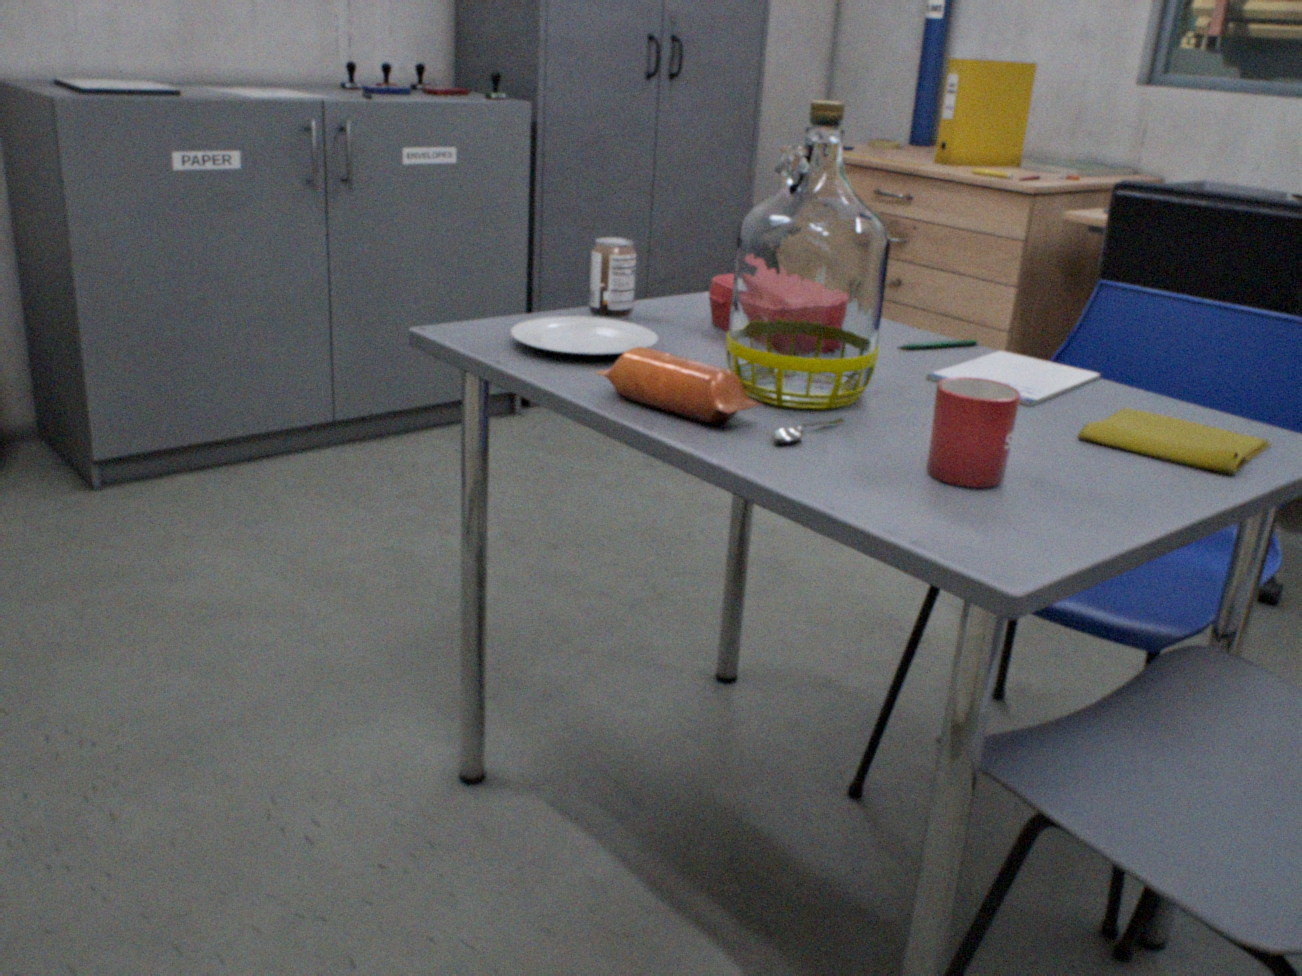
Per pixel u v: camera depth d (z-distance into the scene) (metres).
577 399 1.423
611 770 1.987
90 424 2.885
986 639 1.091
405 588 2.562
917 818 1.914
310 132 3.008
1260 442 1.400
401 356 3.372
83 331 2.809
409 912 1.648
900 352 1.728
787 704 2.214
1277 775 1.272
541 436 3.537
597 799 1.911
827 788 1.976
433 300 3.382
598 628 2.446
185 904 1.636
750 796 1.942
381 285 3.264
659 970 1.574
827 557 2.845
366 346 3.292
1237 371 1.837
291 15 3.386
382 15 3.554
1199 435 1.414
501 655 2.320
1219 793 1.239
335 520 2.876
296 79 3.451
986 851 1.846
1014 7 4.141
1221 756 1.299
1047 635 2.535
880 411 1.451
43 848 1.725
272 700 2.124
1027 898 1.750
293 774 1.925
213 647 2.284
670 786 1.955
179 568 2.587
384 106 3.112
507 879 1.722
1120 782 1.234
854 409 1.452
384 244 3.232
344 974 1.536
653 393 1.380
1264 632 2.610
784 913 1.690
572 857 1.776
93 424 2.889
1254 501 1.249
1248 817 1.204
